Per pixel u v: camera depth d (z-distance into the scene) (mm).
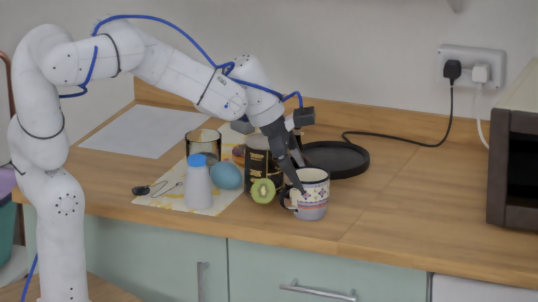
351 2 3676
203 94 3074
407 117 3715
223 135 3755
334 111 3786
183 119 3864
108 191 3481
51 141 3059
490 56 3541
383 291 3258
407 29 3646
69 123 4131
